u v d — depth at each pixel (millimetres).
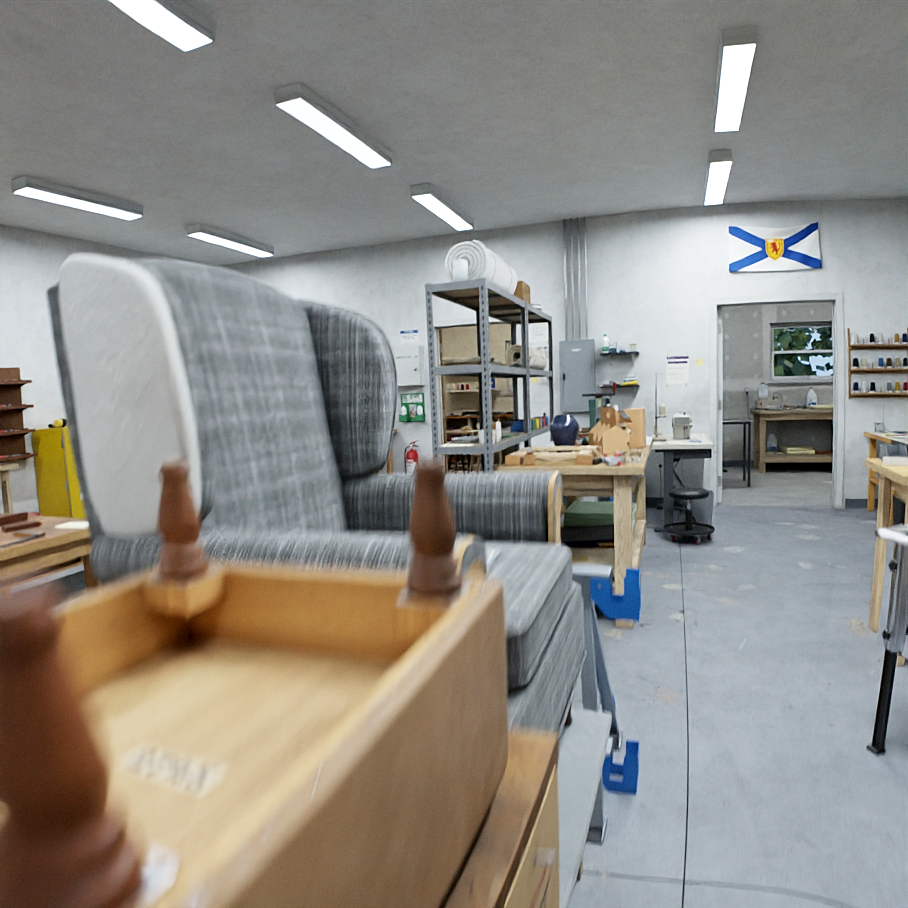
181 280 1172
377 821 332
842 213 5673
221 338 1237
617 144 4487
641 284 6390
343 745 326
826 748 2034
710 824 1730
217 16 2571
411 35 2921
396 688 388
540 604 1044
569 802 1226
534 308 4475
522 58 3200
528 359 4273
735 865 1535
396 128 4091
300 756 471
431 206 5590
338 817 294
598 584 1885
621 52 3112
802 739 2120
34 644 191
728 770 1998
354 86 3452
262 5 2529
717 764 2042
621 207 6150
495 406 10540
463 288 3326
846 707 2293
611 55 3151
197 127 3802
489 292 3695
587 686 1857
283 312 1475
